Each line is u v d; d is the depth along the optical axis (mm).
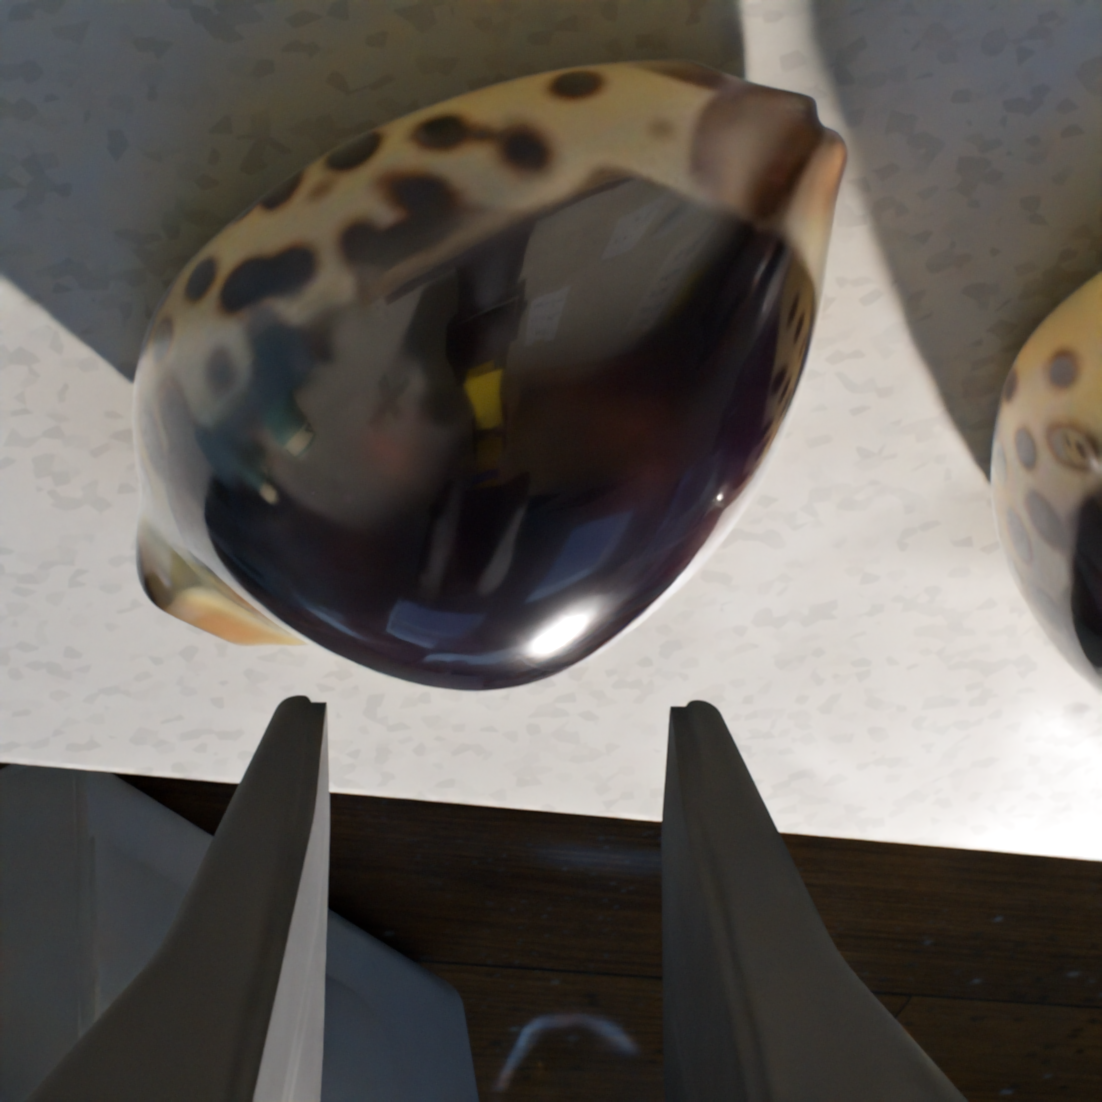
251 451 207
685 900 154
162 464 218
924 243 240
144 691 272
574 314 200
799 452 258
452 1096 1646
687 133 206
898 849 1757
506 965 1799
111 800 1502
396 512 202
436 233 203
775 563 270
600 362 201
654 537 208
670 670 281
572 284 201
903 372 252
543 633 210
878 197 235
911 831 309
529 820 1677
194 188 224
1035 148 233
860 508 266
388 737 283
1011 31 223
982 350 251
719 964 142
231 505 209
